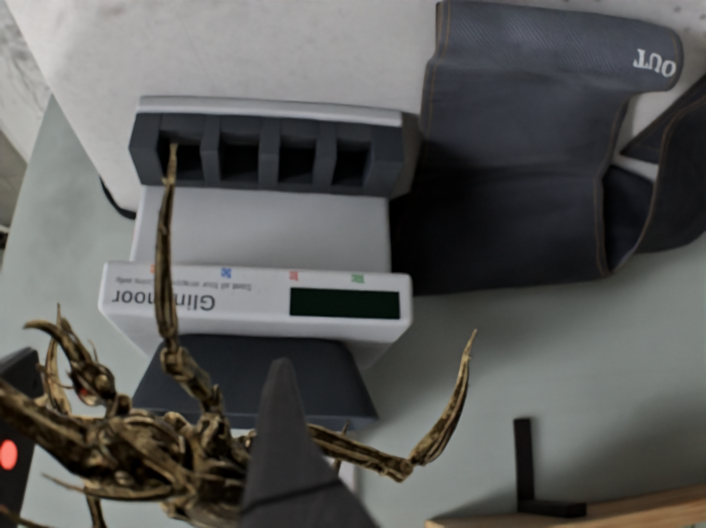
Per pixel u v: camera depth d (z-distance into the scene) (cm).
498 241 41.9
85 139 37.7
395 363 46.6
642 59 24.7
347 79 33.0
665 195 37.6
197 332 31.7
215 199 37.0
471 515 42.0
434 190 45.3
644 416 46.2
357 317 29.9
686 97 32.3
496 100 33.3
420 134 38.7
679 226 40.5
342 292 30.3
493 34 24.9
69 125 53.3
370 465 10.0
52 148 52.1
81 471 7.5
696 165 37.8
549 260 41.1
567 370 47.4
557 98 33.1
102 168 41.7
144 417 8.4
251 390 29.6
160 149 33.9
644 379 47.6
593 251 40.2
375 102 35.3
